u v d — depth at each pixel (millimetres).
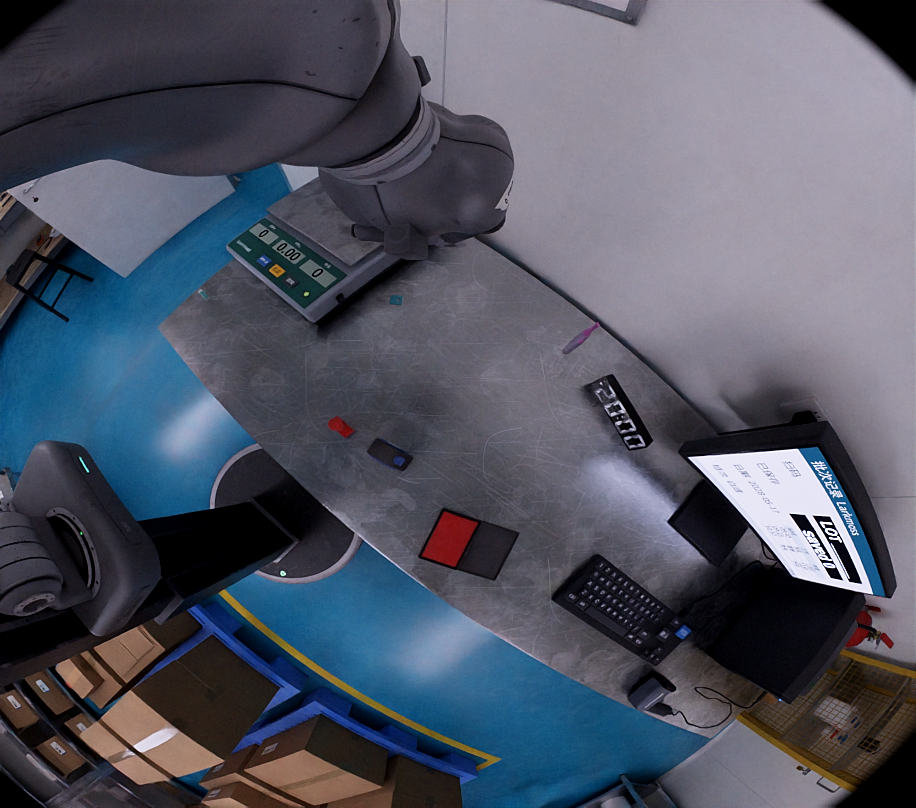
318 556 1150
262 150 72
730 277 395
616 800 894
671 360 658
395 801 690
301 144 72
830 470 265
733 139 218
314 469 635
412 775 917
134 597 310
